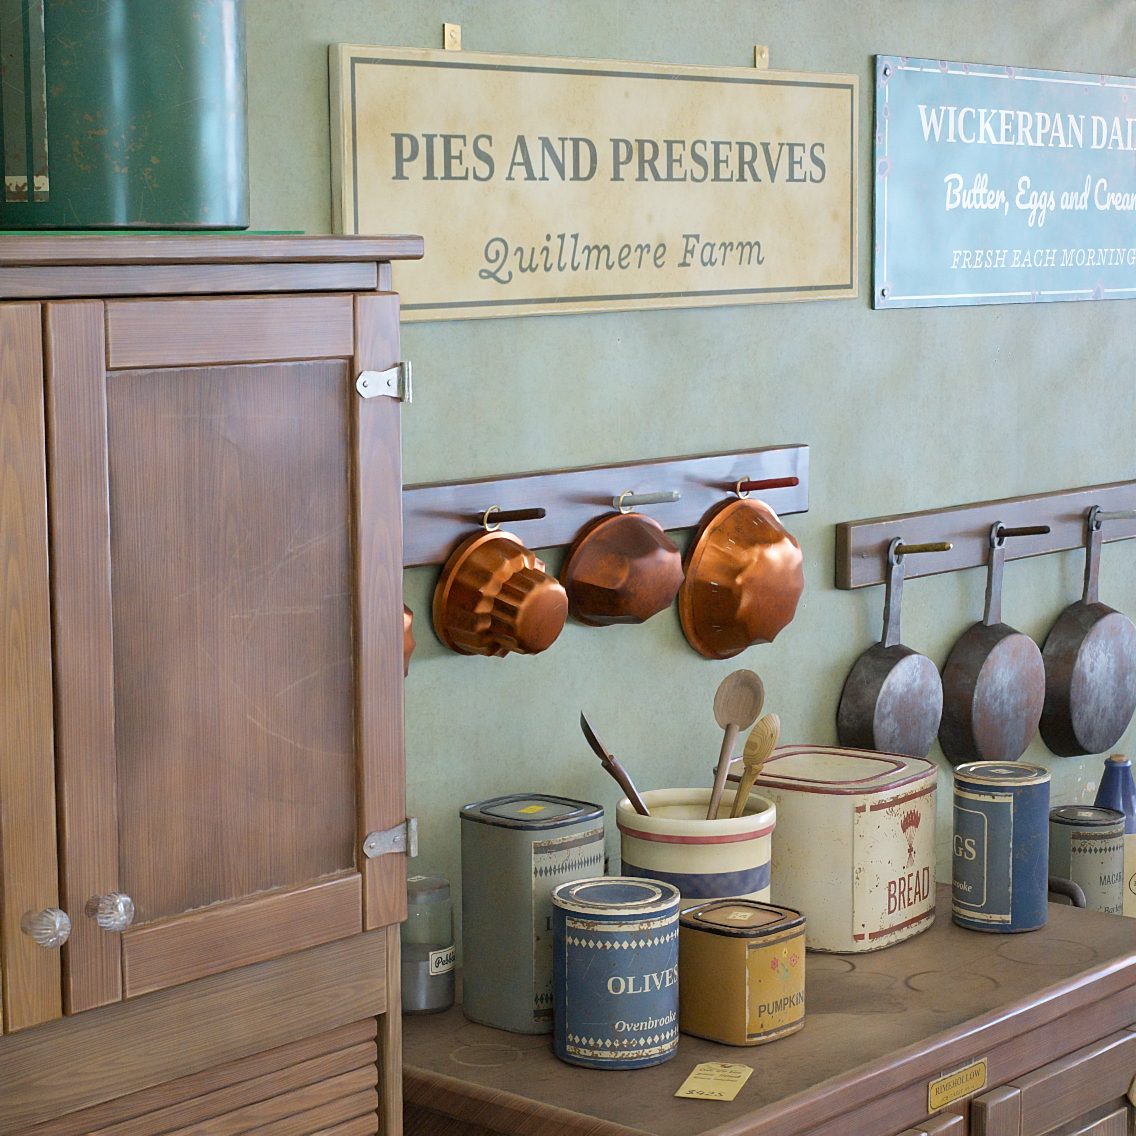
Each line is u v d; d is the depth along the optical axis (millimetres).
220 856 1944
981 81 3264
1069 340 3490
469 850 2407
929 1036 2381
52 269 1800
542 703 2729
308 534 1987
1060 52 3416
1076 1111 2579
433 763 2609
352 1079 2096
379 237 2004
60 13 1869
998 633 3324
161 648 1885
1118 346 3591
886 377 3167
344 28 2440
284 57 2386
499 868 2382
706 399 2901
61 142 1880
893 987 2537
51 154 1883
